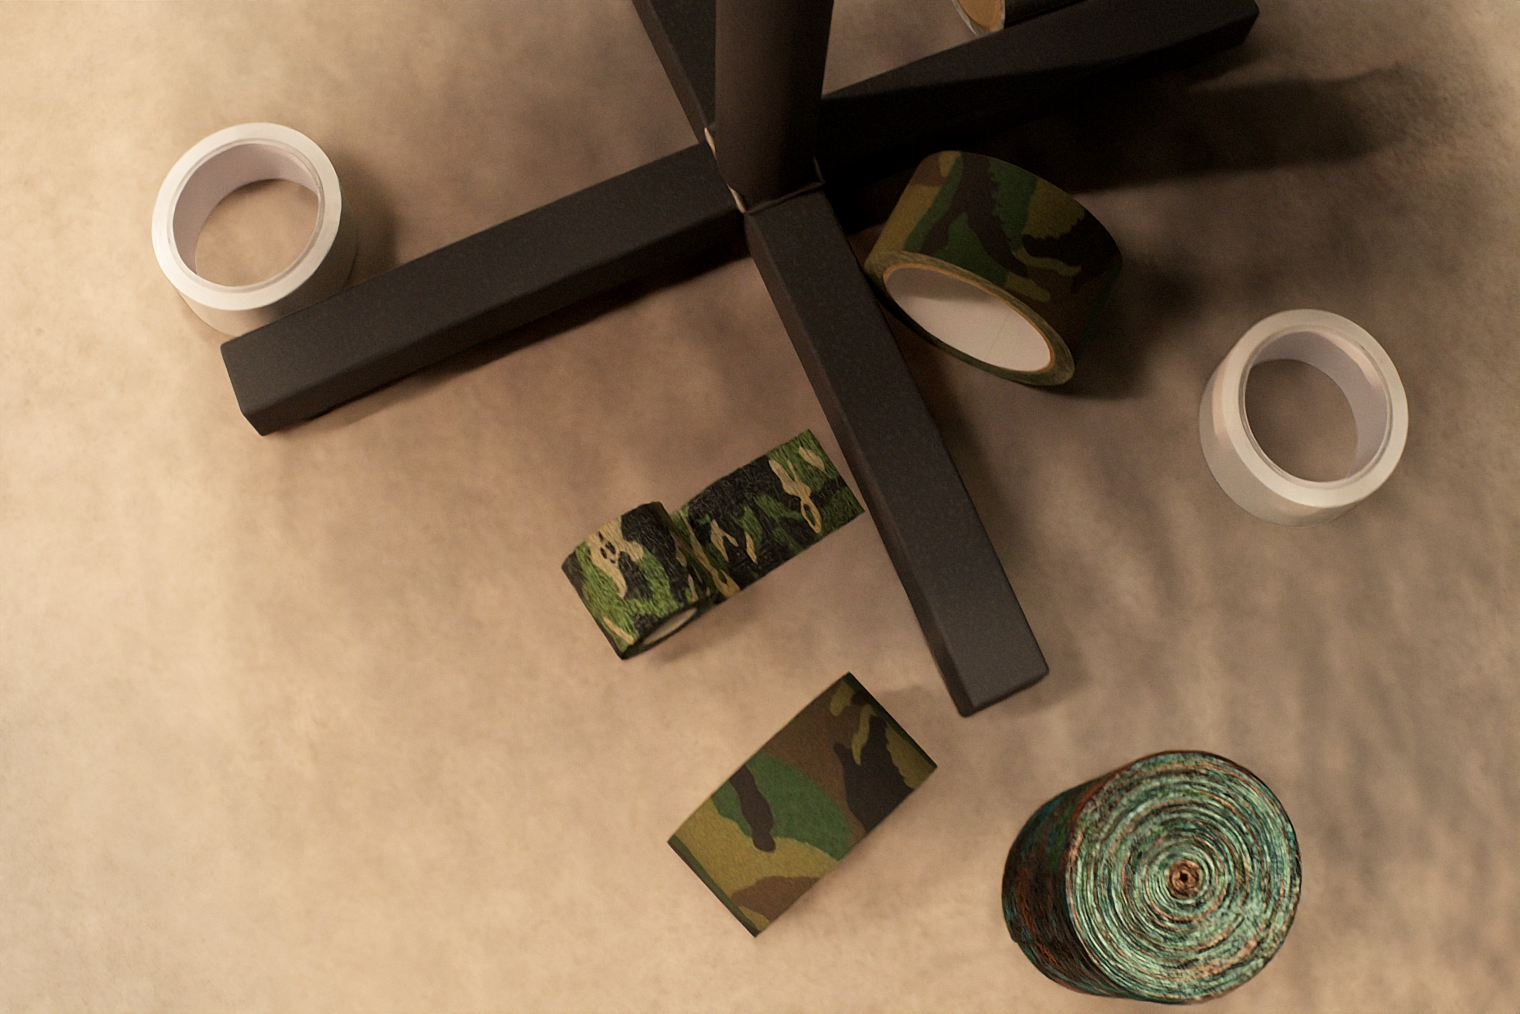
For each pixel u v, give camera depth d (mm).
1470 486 895
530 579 874
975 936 838
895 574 878
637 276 894
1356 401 894
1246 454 848
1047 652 871
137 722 853
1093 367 905
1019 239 801
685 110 910
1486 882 847
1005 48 888
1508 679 871
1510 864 849
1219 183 930
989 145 932
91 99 930
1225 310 913
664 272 911
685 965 833
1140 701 866
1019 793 855
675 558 827
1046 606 876
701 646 868
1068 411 899
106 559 871
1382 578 882
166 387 893
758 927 764
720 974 832
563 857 843
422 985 827
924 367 902
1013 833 850
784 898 745
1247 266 920
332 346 845
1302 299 916
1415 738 864
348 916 834
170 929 830
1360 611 878
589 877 842
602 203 864
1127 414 899
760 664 867
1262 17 955
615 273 877
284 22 942
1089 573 880
